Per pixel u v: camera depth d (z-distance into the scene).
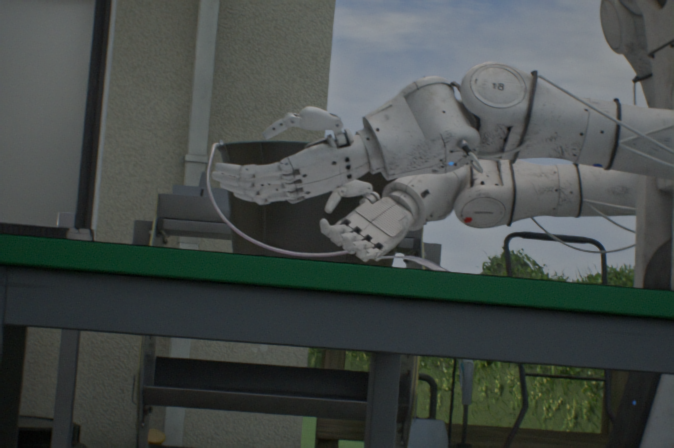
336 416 3.674
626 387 1.975
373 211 2.126
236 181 1.708
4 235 1.056
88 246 1.067
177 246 5.159
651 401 1.882
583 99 1.746
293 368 3.988
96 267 1.067
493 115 1.704
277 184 1.723
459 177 2.172
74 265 1.064
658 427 1.869
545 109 1.718
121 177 5.140
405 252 3.951
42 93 4.374
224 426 5.147
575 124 1.725
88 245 1.067
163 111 5.181
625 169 1.751
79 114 4.388
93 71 3.567
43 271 1.070
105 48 3.576
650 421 1.870
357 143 1.703
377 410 2.526
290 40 5.278
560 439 5.358
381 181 2.244
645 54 2.180
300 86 5.273
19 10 4.380
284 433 5.182
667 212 2.015
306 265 1.097
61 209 4.361
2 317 1.063
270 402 3.644
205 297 1.091
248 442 5.158
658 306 1.148
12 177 4.344
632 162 1.737
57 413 3.510
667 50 1.957
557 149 1.742
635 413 1.908
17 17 4.377
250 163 2.246
